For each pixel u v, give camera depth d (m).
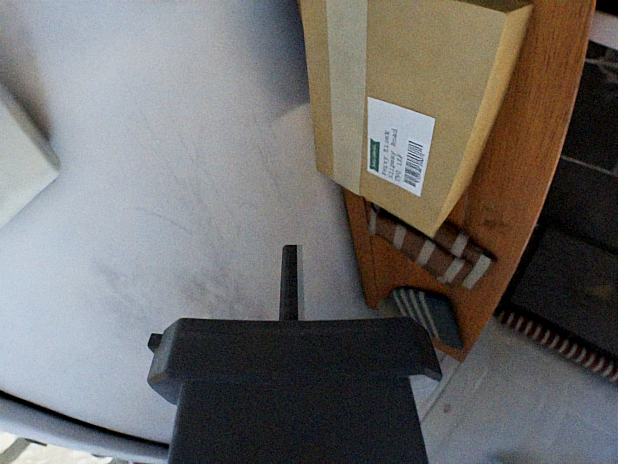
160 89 0.319
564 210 0.659
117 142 0.307
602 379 0.798
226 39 0.349
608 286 0.646
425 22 0.173
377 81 0.244
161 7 0.269
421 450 0.069
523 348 1.028
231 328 0.097
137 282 0.398
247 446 0.069
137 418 0.480
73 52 0.225
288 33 0.412
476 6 0.140
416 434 0.073
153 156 0.350
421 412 0.977
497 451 0.795
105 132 0.291
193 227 0.440
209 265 0.491
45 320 0.301
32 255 0.269
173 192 0.393
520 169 0.308
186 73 0.333
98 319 0.365
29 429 0.274
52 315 0.308
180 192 0.401
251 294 0.598
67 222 0.293
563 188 0.627
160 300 0.440
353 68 0.251
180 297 0.469
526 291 0.945
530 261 0.855
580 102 0.468
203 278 0.491
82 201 0.300
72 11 0.203
